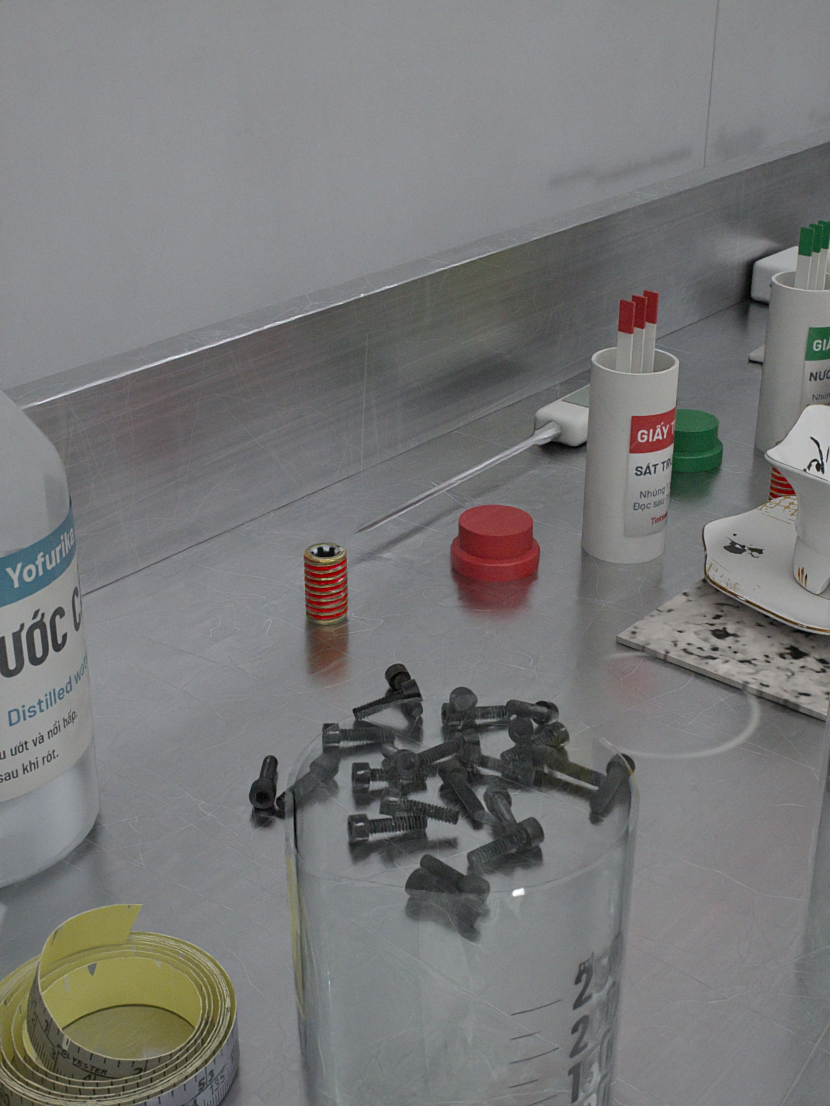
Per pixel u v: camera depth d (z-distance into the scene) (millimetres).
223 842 447
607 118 883
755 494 669
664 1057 371
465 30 767
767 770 480
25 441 542
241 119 671
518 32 800
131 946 385
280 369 631
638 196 819
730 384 793
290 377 637
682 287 863
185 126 648
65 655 417
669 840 448
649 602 579
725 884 430
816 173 948
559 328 780
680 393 781
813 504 552
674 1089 362
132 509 591
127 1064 345
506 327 744
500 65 796
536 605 577
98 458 570
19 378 619
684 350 841
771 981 395
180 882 430
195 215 666
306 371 644
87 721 436
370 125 734
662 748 491
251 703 515
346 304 651
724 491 672
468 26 768
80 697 429
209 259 680
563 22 826
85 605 577
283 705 514
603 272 796
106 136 618
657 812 460
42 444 548
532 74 819
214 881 431
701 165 978
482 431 734
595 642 552
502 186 826
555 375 789
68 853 442
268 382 628
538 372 777
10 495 544
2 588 391
